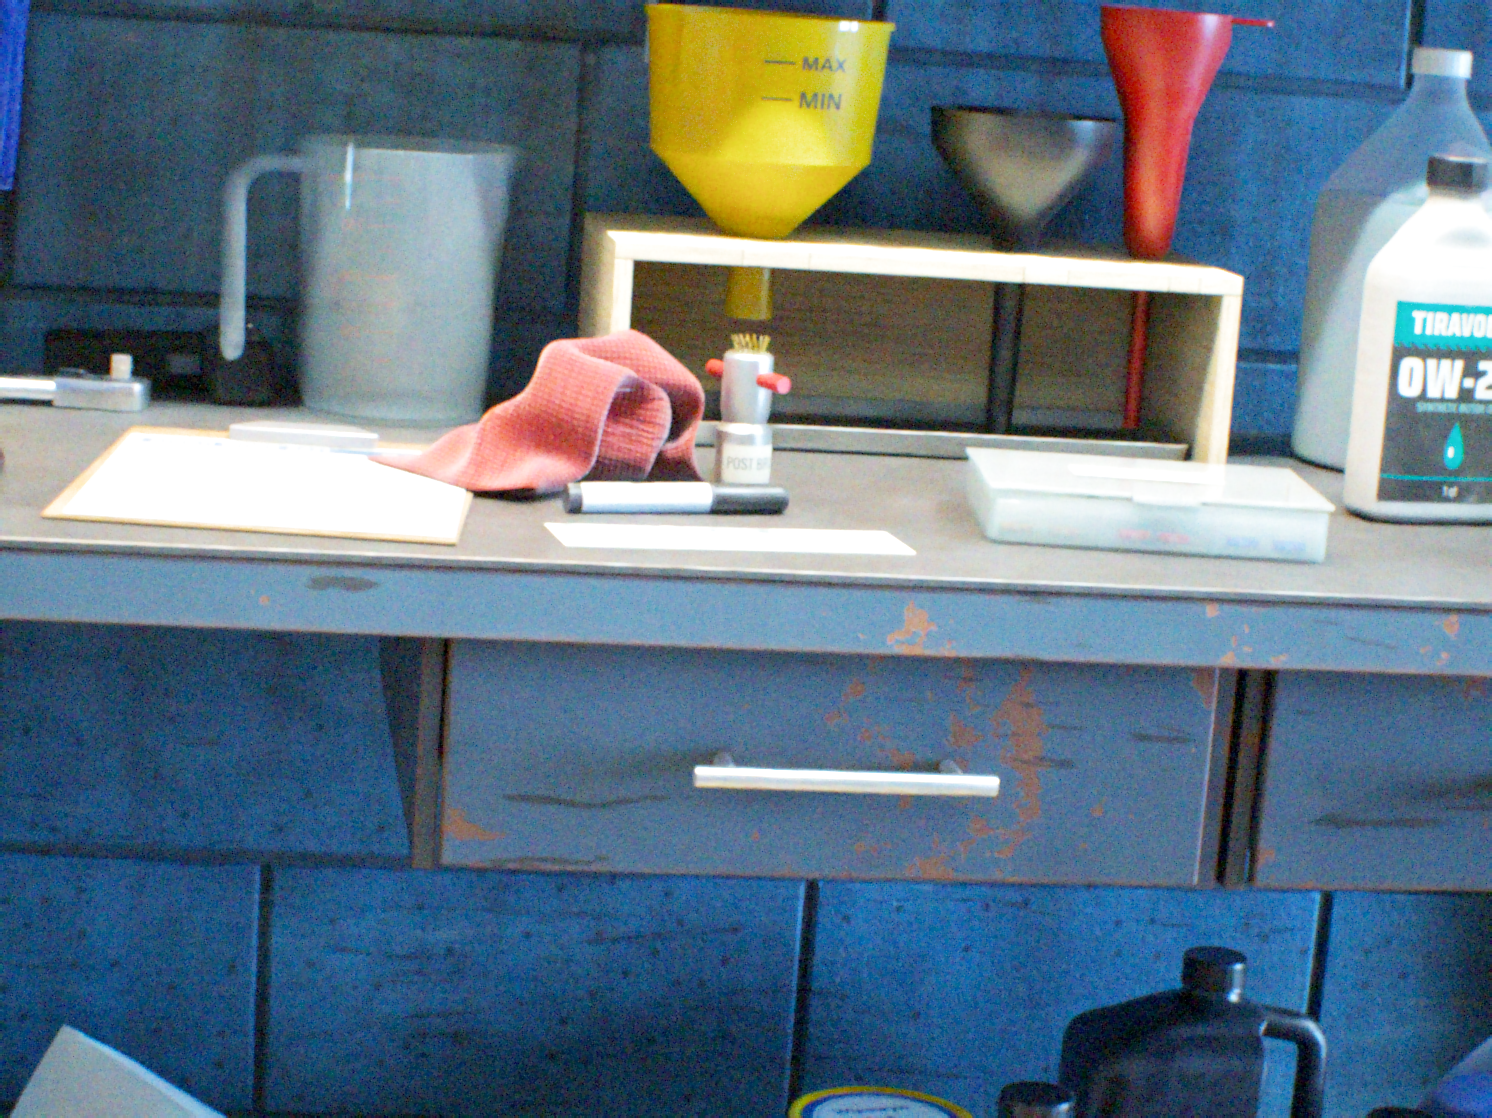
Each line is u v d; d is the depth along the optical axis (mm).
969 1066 2534
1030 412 2366
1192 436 2262
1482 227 2073
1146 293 2290
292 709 2403
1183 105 2247
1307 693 1893
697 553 1823
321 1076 2460
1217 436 2220
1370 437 2088
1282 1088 2577
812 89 2159
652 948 2478
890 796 1868
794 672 1846
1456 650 1859
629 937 2474
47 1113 2275
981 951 2517
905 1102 2353
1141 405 2309
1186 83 2237
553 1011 2477
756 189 2188
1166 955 2540
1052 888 2516
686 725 1843
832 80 2164
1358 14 2415
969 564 1849
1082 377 2393
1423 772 1913
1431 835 1922
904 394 2376
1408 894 2562
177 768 2399
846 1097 2356
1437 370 2073
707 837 1857
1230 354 2210
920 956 2511
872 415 2348
